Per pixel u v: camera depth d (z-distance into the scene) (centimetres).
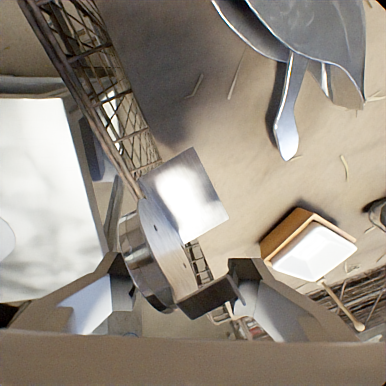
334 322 5.5
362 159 25.6
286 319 6.5
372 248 39.2
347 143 23.8
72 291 6.2
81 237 37.6
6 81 64.2
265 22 12.1
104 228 59.7
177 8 14.2
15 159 27.8
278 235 27.8
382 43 18.1
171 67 16.2
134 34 14.6
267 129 20.8
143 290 7.0
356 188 28.5
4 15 64.4
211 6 14.5
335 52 13.9
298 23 12.5
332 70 18.1
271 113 20.0
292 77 16.1
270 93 18.8
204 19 14.8
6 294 42.2
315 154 23.8
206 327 227.6
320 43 13.4
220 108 18.8
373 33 17.5
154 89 16.9
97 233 38.2
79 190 32.3
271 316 7.0
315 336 5.1
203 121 19.2
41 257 38.4
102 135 20.2
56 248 37.9
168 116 18.3
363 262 41.7
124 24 14.1
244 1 14.5
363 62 14.7
